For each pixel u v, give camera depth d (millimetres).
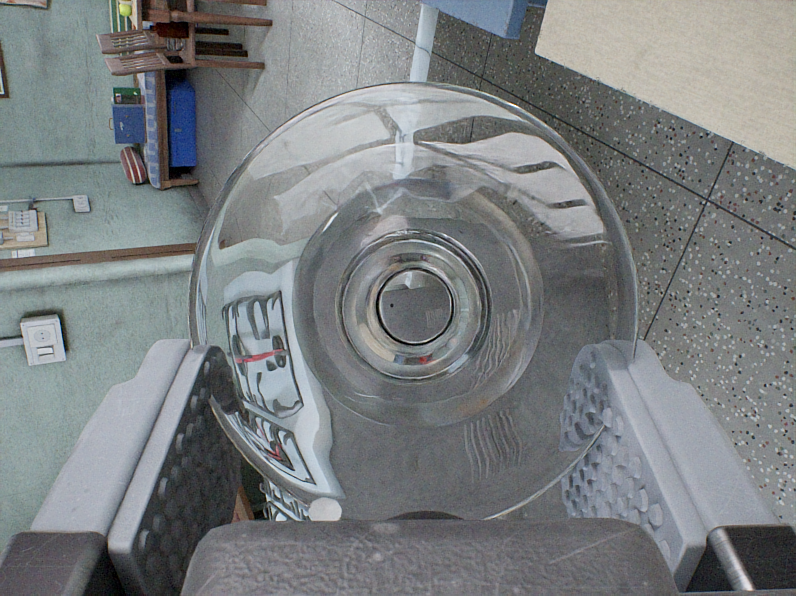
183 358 103
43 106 5675
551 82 1708
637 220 1517
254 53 3979
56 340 2120
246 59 4147
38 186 5584
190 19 3391
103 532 73
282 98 3625
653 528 84
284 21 3434
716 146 1307
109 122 5445
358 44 2689
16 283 2022
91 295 2130
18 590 66
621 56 568
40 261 4529
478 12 756
